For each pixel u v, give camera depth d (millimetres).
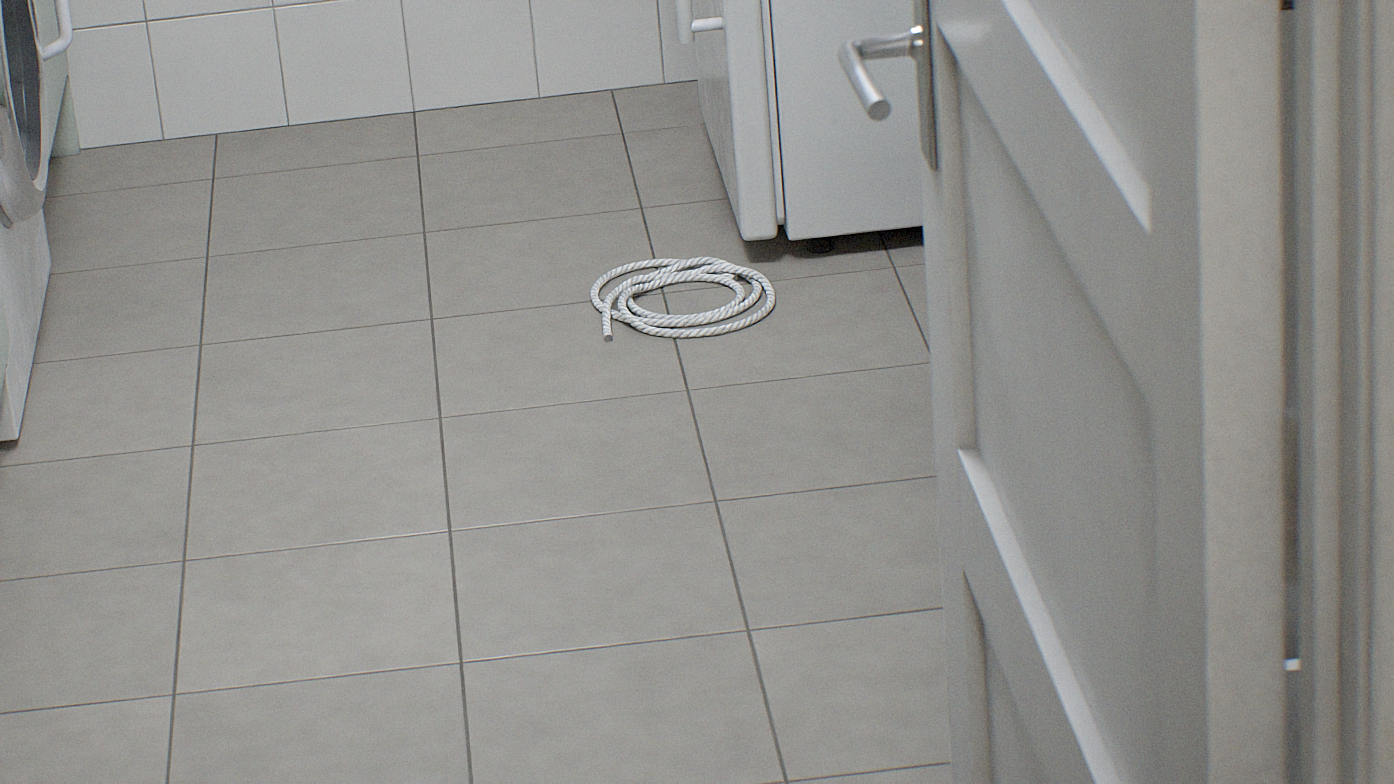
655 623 3684
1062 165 1864
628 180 4940
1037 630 2151
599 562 3831
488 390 4302
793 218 4552
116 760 3529
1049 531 2126
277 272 4749
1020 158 2000
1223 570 1603
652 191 4889
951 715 2596
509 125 5212
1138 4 1677
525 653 3652
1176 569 1670
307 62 5275
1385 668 1496
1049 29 1931
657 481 4008
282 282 4712
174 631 3783
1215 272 1542
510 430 4184
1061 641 2126
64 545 4014
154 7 5229
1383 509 1465
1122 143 1757
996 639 2315
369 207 4947
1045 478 2119
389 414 4265
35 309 4588
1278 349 1559
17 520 4091
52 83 4983
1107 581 1941
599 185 4933
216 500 4085
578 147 5090
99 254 4885
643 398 4230
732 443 4083
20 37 4543
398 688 3610
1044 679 2125
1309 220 1459
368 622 3755
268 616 3793
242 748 3525
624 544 3866
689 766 3398
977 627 2464
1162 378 1654
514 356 4393
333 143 5219
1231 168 1523
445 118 5272
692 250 4665
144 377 4454
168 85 5280
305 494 4075
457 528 3948
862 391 4182
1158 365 1660
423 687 3606
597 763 3423
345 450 4180
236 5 5234
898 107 4497
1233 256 1540
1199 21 1495
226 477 4143
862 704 3476
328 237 4853
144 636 3779
